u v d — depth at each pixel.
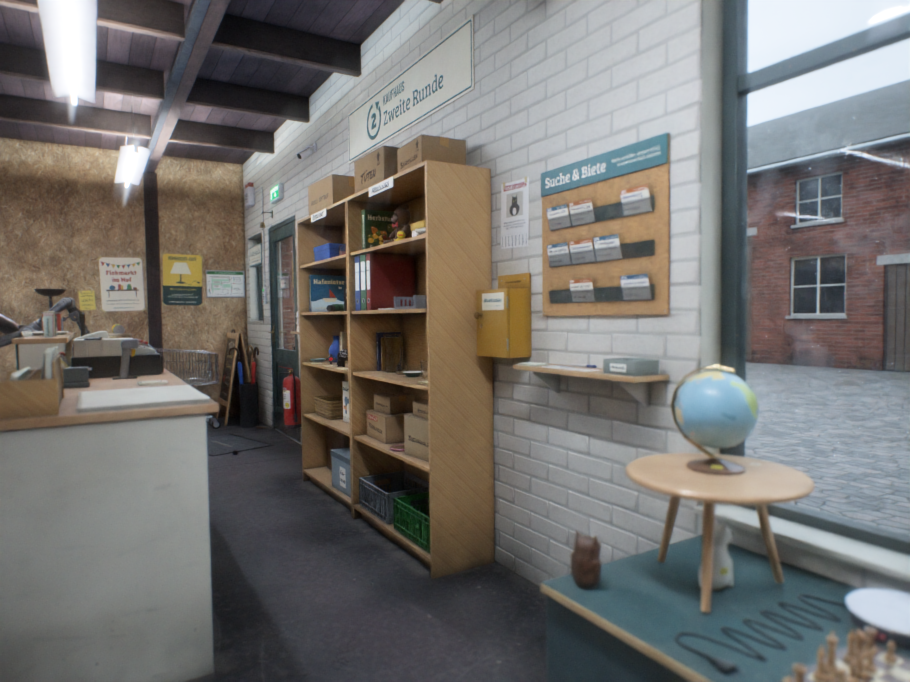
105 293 6.767
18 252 6.353
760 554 1.778
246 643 2.270
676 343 2.029
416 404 3.082
